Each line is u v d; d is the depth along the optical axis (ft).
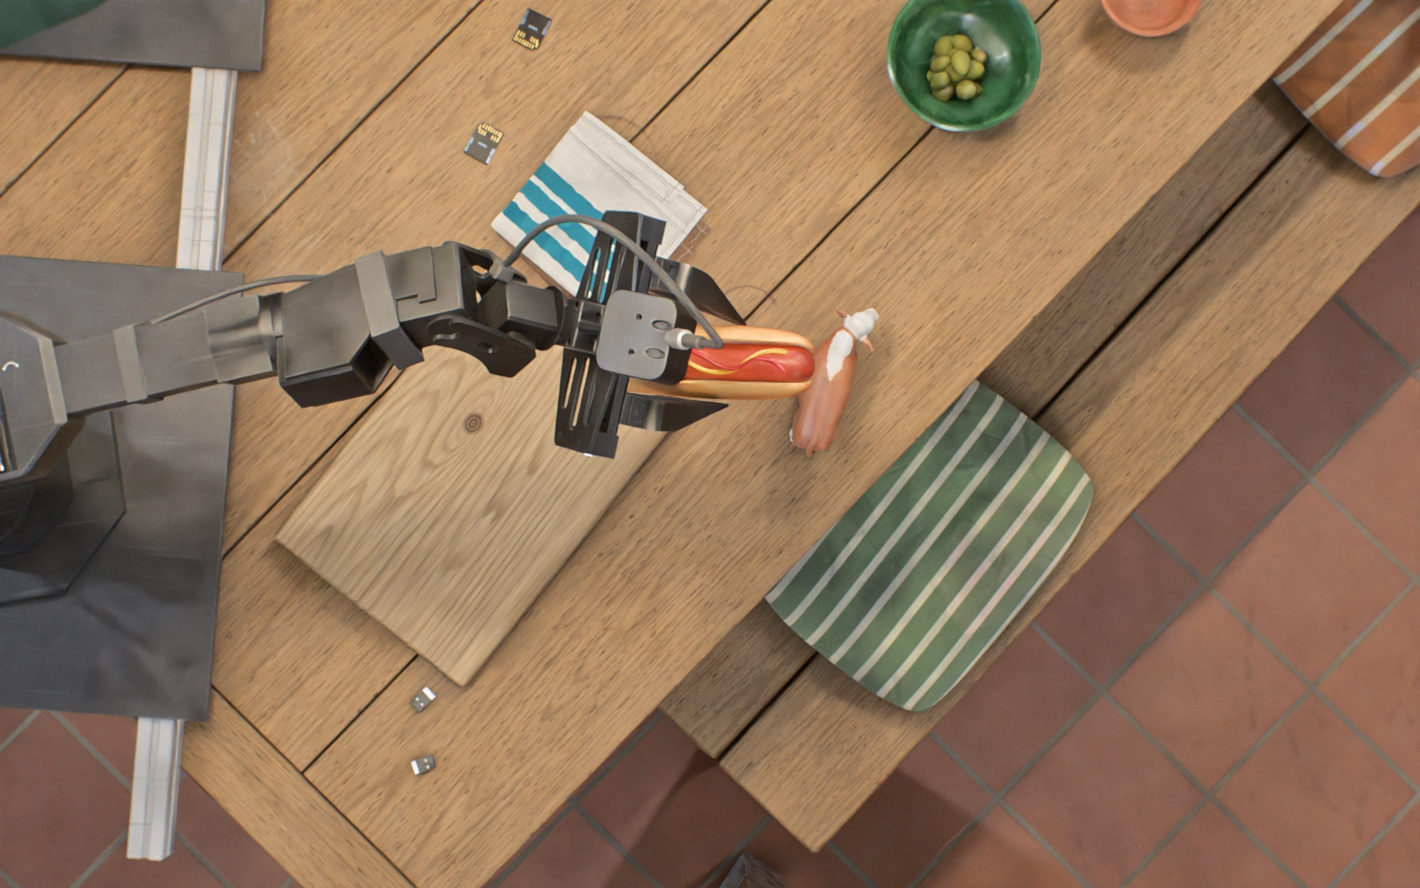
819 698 5.528
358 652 4.519
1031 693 7.000
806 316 4.542
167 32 4.444
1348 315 7.043
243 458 4.533
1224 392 5.555
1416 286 7.046
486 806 4.506
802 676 5.530
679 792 6.989
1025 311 4.543
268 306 3.000
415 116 4.558
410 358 3.034
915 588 5.355
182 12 4.445
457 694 4.515
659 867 6.980
